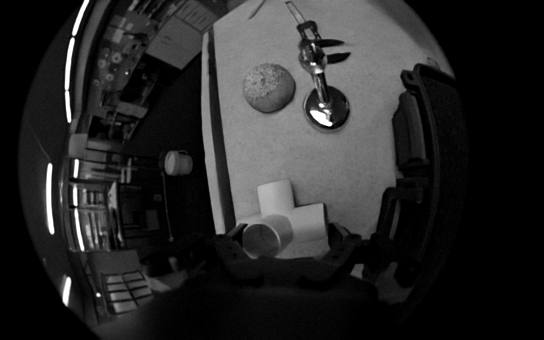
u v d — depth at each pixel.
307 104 0.149
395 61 0.083
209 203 1.407
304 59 0.078
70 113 1.552
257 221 0.115
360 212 0.116
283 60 0.188
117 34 1.146
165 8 1.158
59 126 1.063
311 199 0.151
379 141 0.111
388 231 0.079
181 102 2.004
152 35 1.300
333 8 0.129
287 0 0.189
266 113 0.197
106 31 0.917
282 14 0.195
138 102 2.581
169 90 2.420
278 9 0.202
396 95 0.093
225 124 0.239
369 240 0.065
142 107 2.679
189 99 1.874
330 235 0.107
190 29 1.372
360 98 0.124
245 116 0.217
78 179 0.734
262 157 0.193
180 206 1.705
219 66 0.273
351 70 0.129
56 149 1.072
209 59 0.330
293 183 0.166
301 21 0.163
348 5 0.107
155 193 2.207
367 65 0.114
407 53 0.062
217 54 0.288
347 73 0.133
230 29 0.281
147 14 1.113
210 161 0.266
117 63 1.740
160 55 1.640
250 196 0.197
